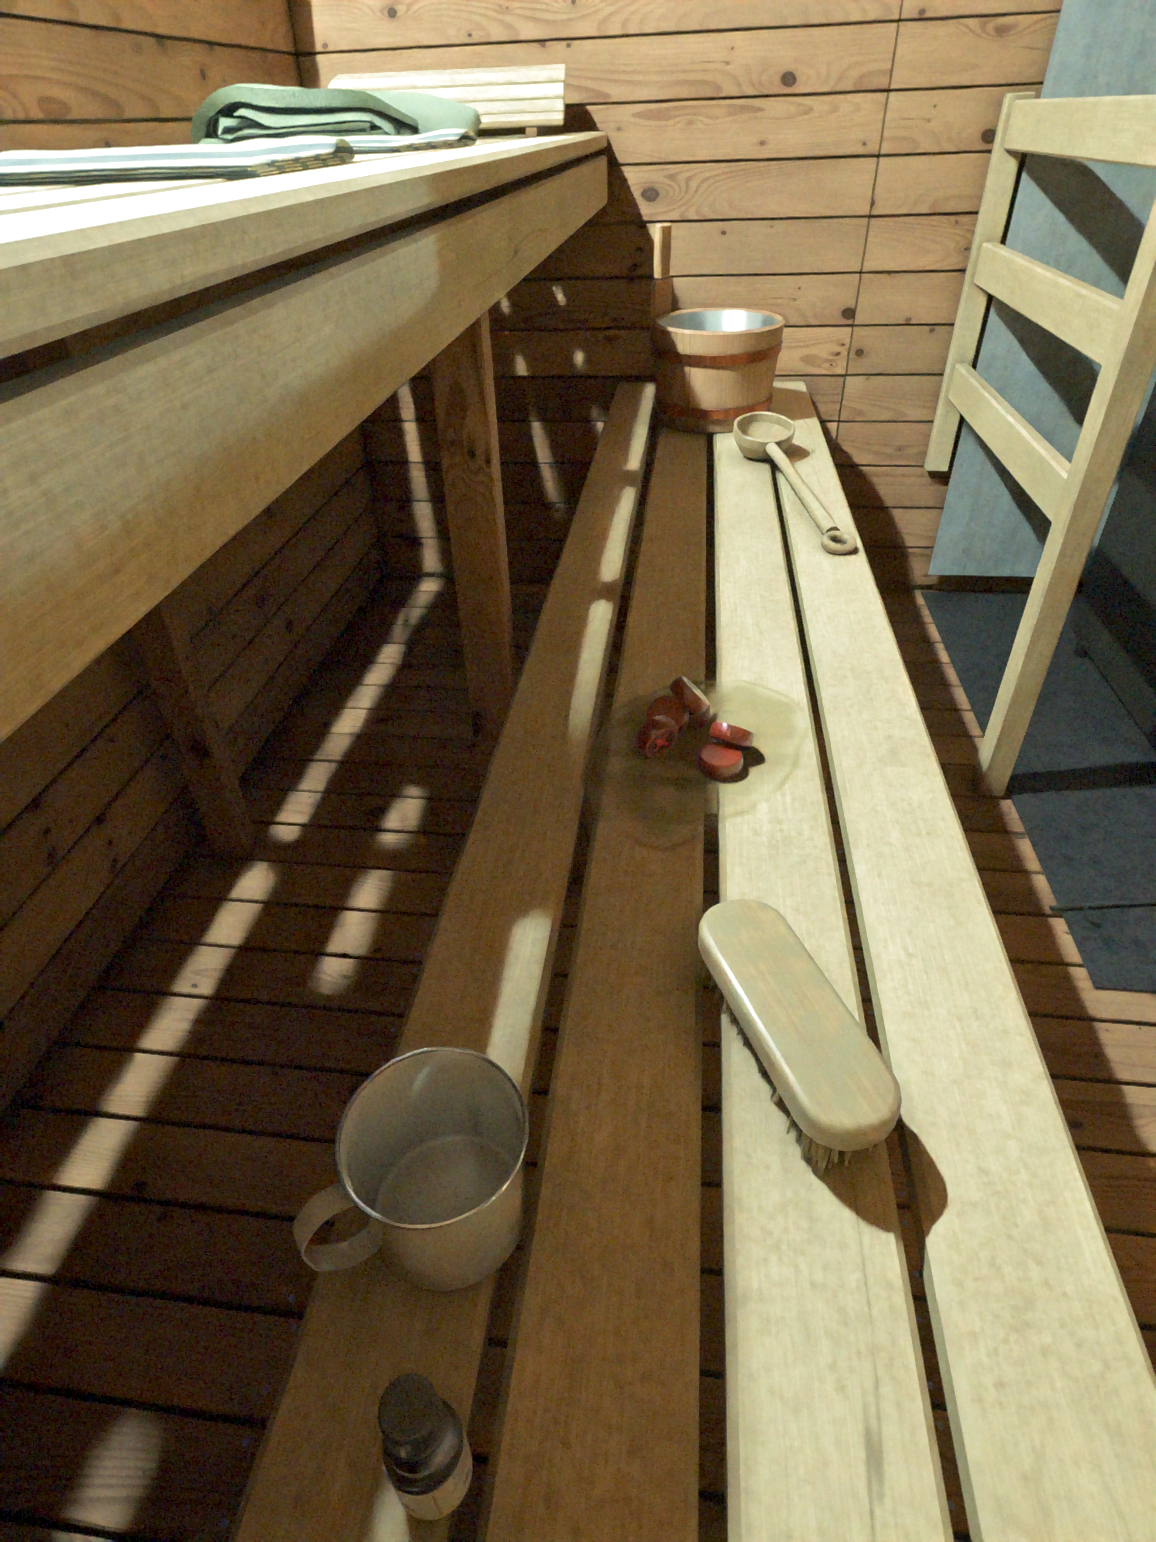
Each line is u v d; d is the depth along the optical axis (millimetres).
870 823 692
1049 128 1320
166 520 312
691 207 1664
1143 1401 380
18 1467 765
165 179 524
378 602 2128
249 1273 888
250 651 1550
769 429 1442
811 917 613
